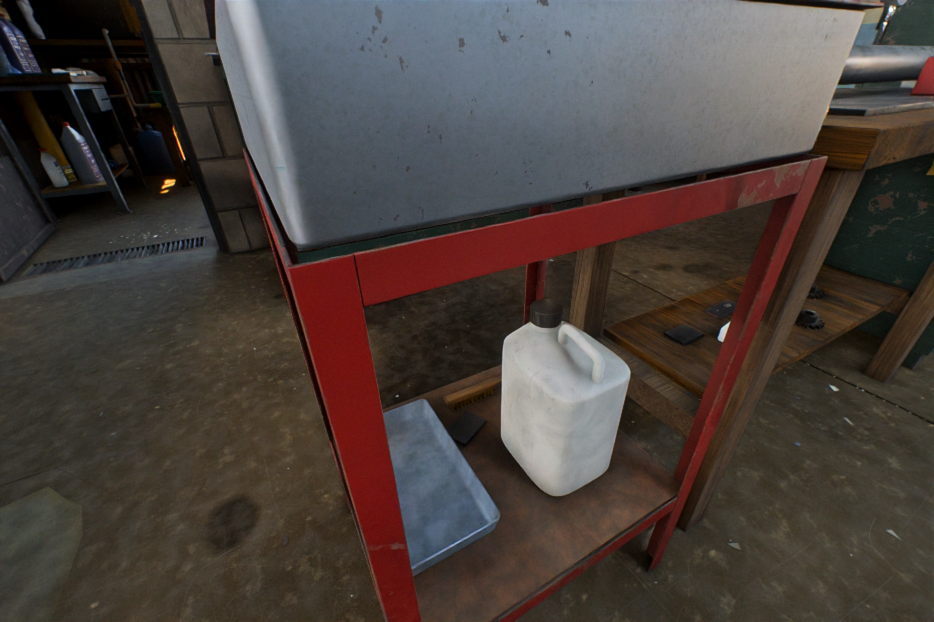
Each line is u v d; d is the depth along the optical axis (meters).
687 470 0.586
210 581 0.732
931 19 0.992
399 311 1.560
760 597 0.692
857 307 0.980
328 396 0.219
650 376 0.805
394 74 0.174
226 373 1.252
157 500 0.876
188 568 0.753
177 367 1.283
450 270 0.222
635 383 0.813
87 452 0.995
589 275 0.833
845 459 0.931
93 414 1.109
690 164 0.297
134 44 3.323
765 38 0.277
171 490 0.897
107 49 3.282
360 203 0.191
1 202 2.057
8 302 1.692
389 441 0.717
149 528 0.822
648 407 0.799
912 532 0.783
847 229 1.242
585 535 0.568
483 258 0.230
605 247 0.812
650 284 1.713
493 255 0.233
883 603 0.681
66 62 3.926
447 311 1.553
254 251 2.138
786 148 0.351
